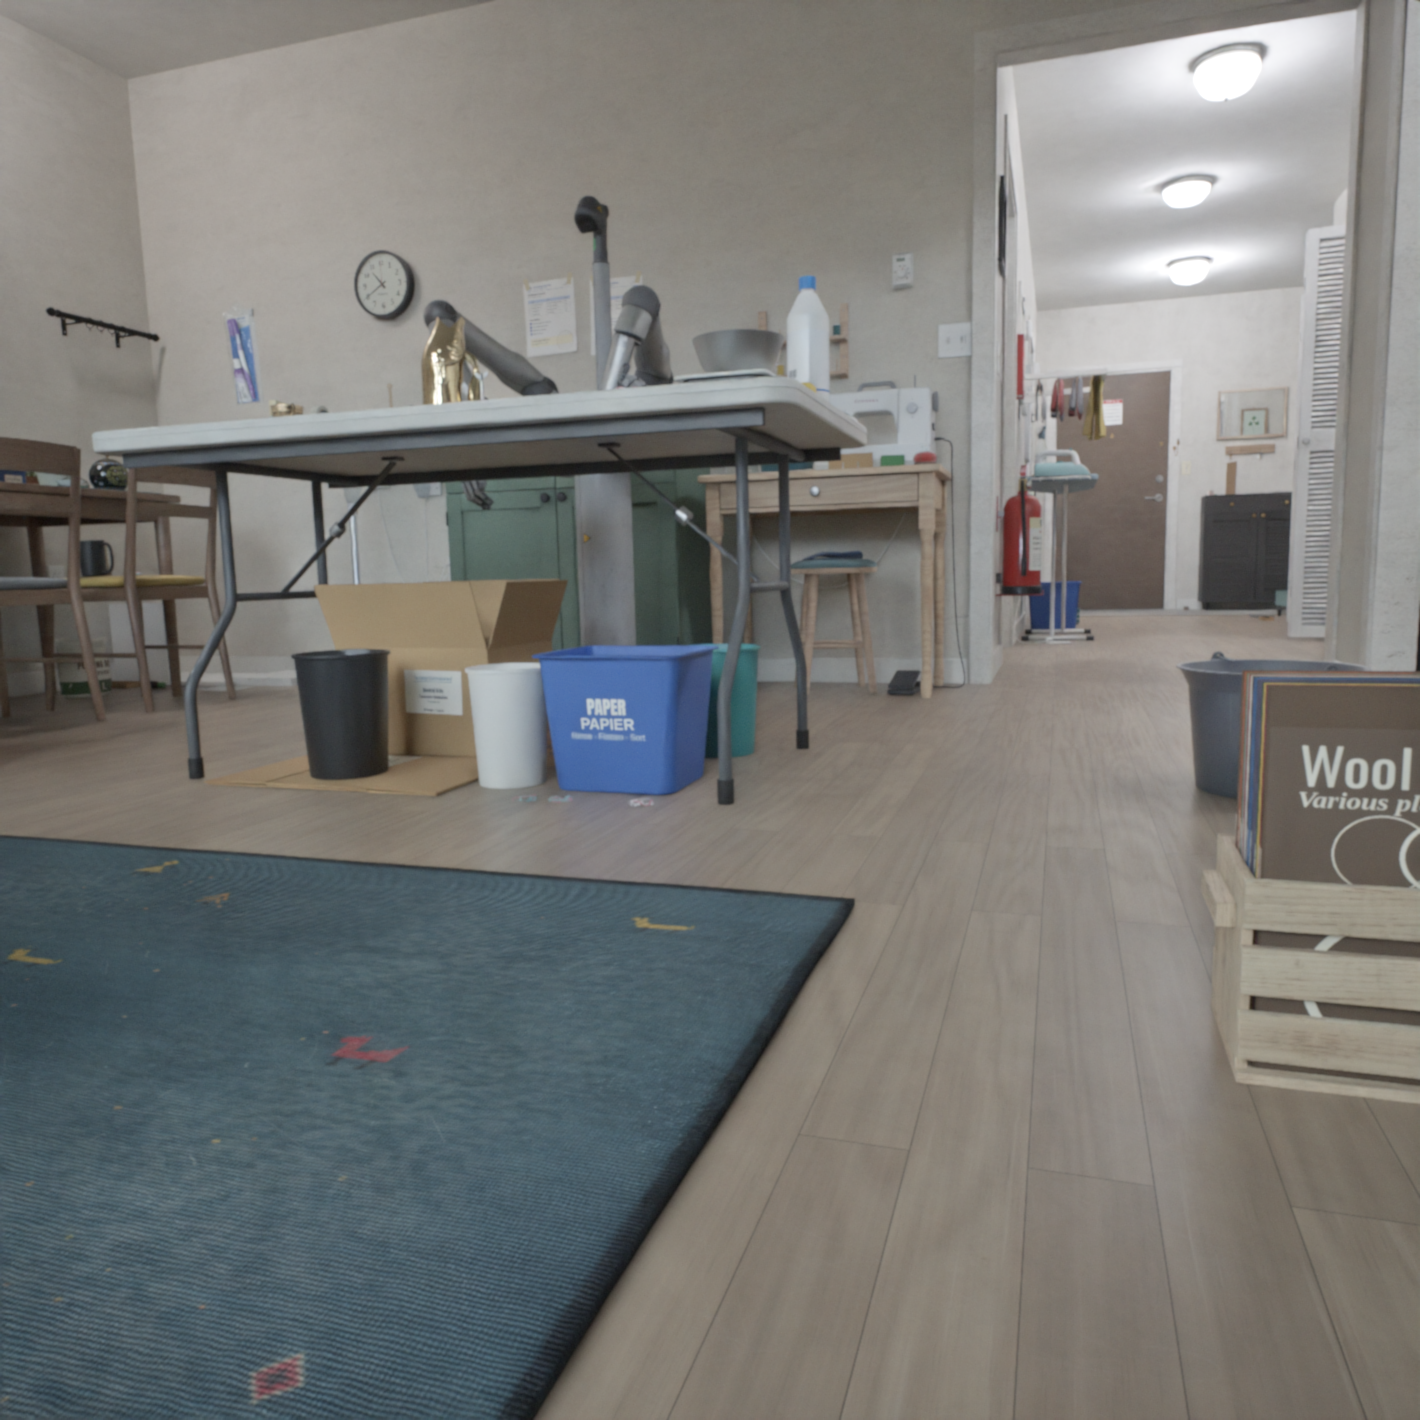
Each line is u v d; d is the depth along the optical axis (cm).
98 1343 58.6
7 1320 60.6
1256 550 888.5
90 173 442.7
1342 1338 57.7
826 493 344.0
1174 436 898.6
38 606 414.5
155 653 446.8
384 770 226.2
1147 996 103.6
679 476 366.8
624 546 320.0
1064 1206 70.1
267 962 116.6
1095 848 157.6
